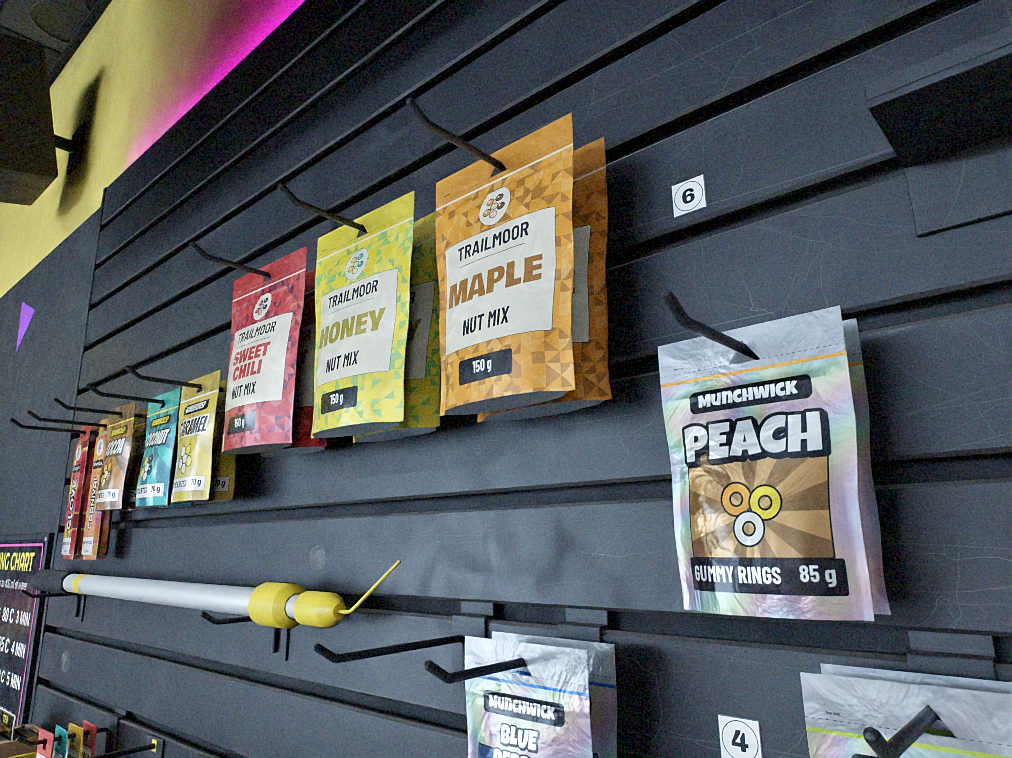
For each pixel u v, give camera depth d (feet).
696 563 1.033
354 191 2.229
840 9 1.232
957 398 1.010
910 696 0.845
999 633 0.933
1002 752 0.780
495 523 1.575
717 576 0.993
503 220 1.392
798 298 1.193
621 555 1.341
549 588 1.442
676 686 1.221
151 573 2.767
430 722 1.676
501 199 1.419
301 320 1.882
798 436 0.970
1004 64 0.859
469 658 1.319
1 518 4.669
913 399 1.048
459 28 1.995
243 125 2.914
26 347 5.009
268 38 2.894
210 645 2.351
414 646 1.433
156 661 2.606
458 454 1.695
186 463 2.265
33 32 5.387
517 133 1.751
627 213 1.473
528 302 1.285
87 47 5.330
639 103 1.502
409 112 2.094
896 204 1.112
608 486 1.449
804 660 1.088
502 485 1.580
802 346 0.998
